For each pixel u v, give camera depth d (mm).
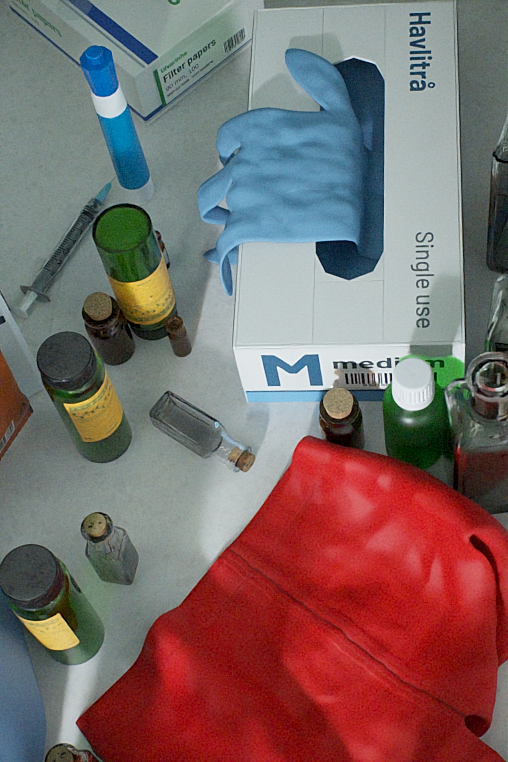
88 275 861
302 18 855
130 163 843
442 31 836
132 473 792
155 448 798
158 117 913
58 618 679
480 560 706
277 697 715
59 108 928
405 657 715
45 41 958
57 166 904
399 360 751
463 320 740
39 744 700
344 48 839
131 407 812
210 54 907
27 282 863
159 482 787
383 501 737
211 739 701
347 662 716
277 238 773
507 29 916
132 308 796
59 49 944
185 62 894
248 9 906
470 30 919
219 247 787
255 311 757
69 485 793
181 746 708
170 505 779
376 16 848
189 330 833
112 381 822
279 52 844
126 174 852
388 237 770
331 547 751
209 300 841
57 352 719
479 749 680
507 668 713
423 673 708
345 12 853
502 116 882
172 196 882
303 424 794
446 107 808
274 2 951
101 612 754
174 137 905
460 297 747
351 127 810
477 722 697
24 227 884
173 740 711
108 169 898
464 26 921
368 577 739
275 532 762
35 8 925
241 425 798
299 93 827
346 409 735
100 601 757
